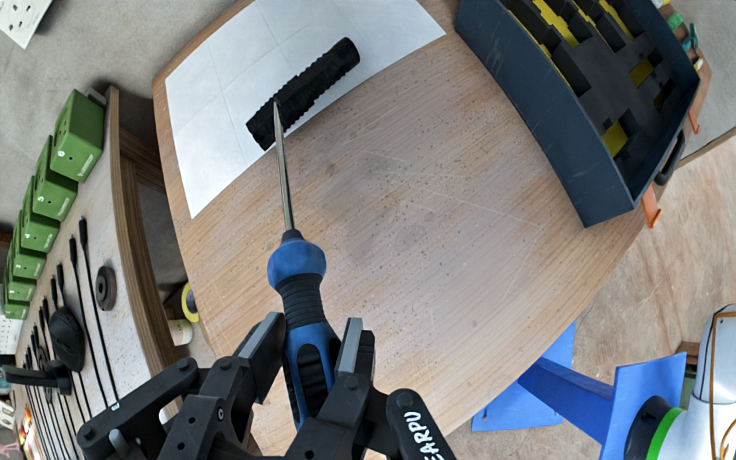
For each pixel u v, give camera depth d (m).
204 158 0.290
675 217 0.977
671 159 0.202
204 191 0.283
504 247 0.249
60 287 0.214
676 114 0.203
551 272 0.242
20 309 0.202
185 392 0.079
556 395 0.660
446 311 0.245
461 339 0.240
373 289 0.253
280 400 0.242
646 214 0.191
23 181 0.193
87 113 0.218
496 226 0.253
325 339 0.117
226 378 0.082
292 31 0.309
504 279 0.245
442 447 0.062
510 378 0.230
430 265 0.252
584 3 0.268
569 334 0.956
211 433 0.059
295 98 0.257
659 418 0.268
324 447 0.058
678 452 0.181
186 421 0.057
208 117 0.299
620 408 0.334
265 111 0.254
